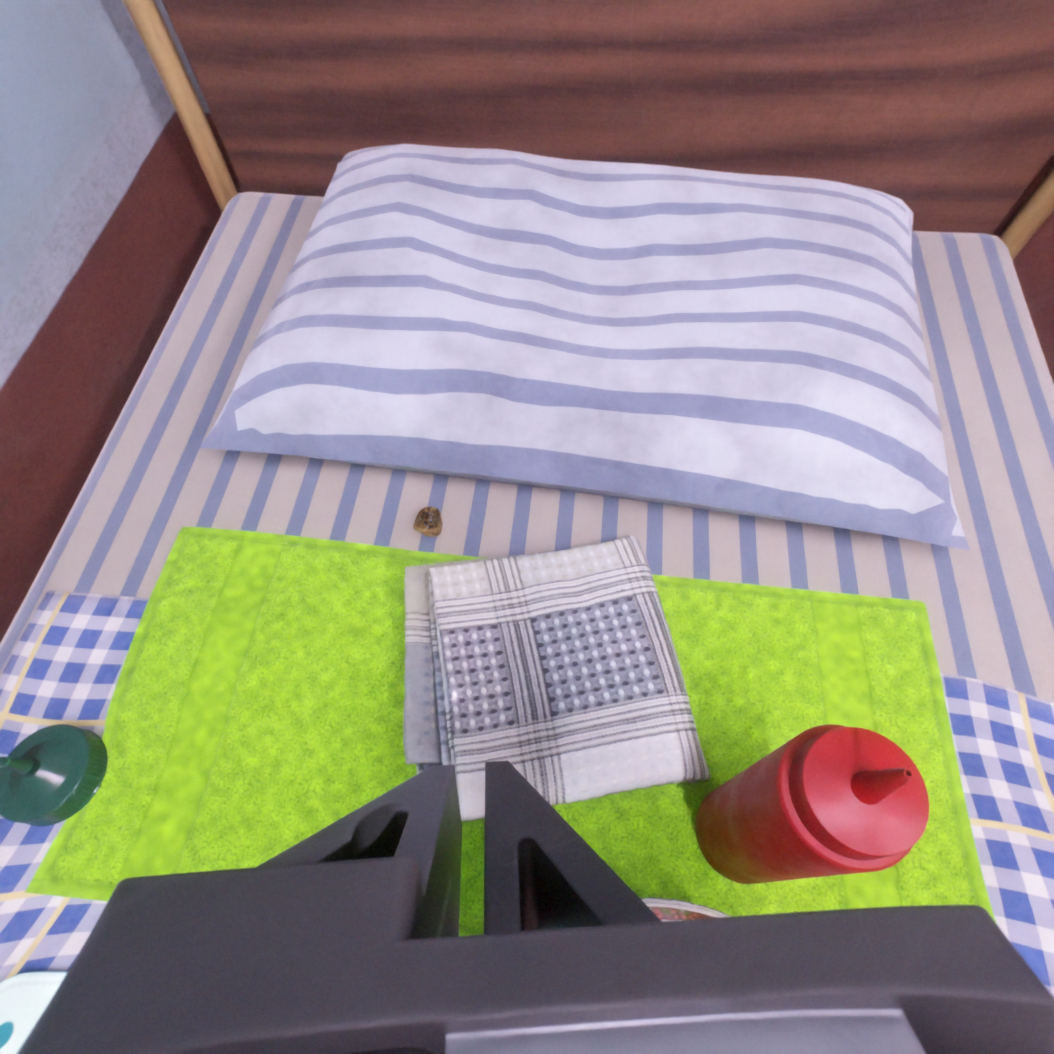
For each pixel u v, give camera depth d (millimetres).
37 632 487
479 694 434
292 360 493
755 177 583
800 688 454
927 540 467
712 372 466
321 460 558
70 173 611
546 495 538
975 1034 62
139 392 599
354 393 483
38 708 460
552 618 462
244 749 440
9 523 574
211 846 413
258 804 424
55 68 597
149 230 718
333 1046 60
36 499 600
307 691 458
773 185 571
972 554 506
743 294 506
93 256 643
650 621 455
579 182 581
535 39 600
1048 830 415
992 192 674
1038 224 695
